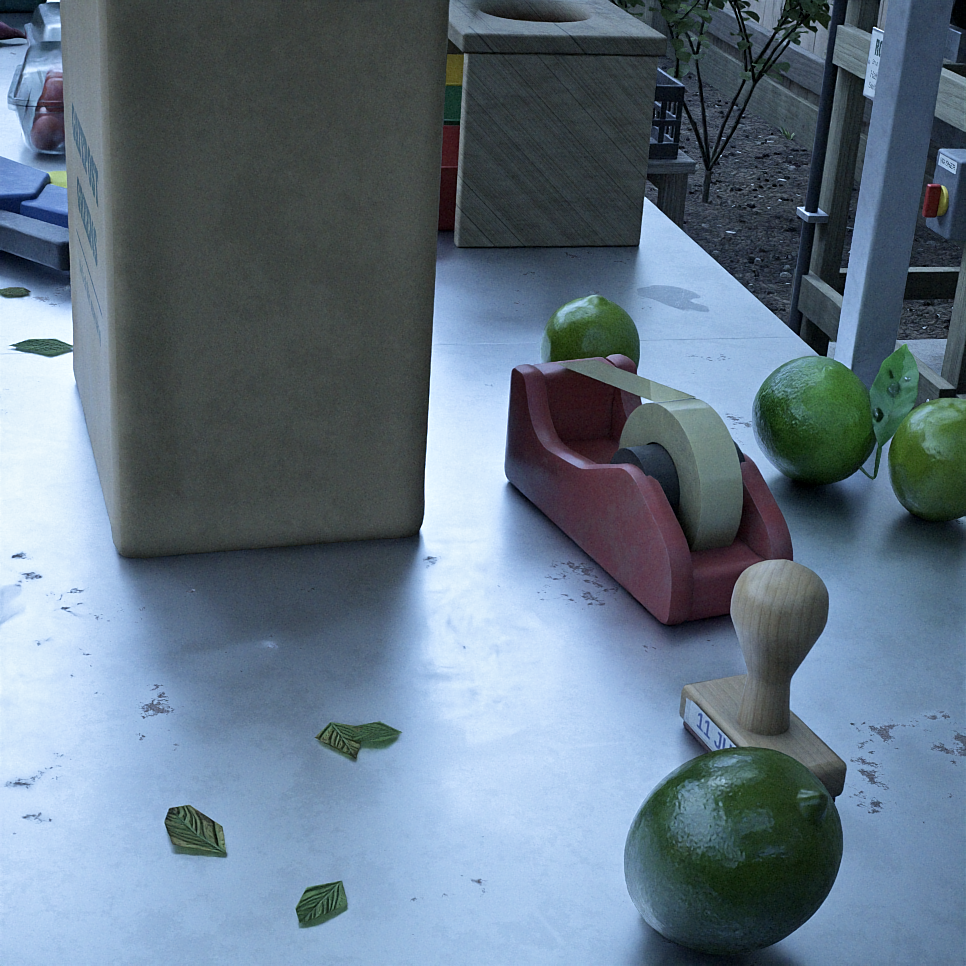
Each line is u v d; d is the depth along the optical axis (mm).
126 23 617
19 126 1334
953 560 749
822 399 782
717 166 4959
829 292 3336
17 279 1010
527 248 1124
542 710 620
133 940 497
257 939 500
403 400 709
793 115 5310
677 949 507
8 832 538
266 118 647
